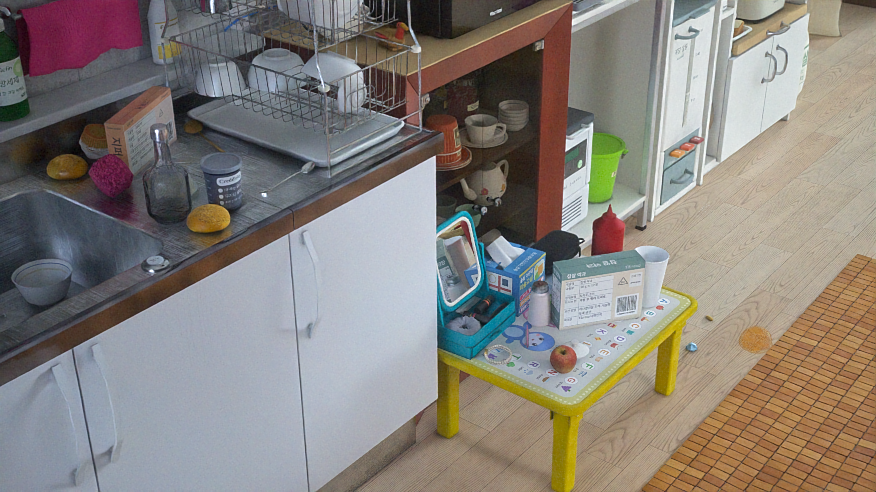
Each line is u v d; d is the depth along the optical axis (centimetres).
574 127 339.4
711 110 408.3
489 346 278.0
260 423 227.8
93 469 196.3
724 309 343.0
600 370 269.1
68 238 225.6
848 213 395.5
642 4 360.9
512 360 272.8
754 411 299.3
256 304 216.4
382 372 256.3
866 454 284.3
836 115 469.5
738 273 361.1
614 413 299.7
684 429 293.9
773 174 422.5
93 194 221.8
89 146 233.3
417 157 240.1
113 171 217.2
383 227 240.6
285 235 217.0
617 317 286.6
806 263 366.3
